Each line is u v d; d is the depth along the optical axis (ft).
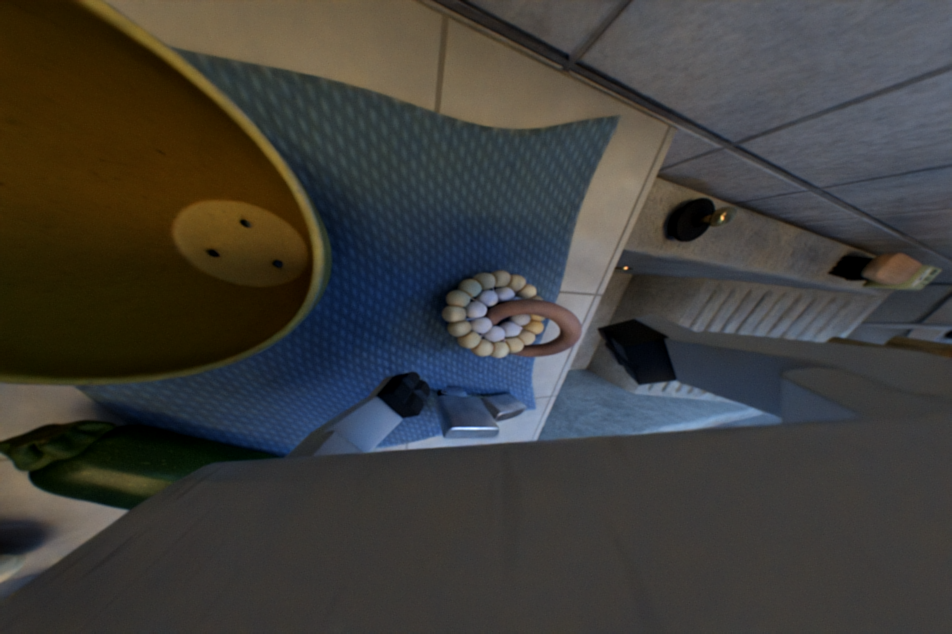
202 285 0.308
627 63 0.338
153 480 0.345
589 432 1.445
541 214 0.441
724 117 0.422
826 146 0.471
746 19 0.270
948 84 0.322
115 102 0.172
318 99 0.285
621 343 0.170
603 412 1.686
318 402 0.488
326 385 0.475
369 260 0.390
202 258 0.314
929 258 1.288
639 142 0.438
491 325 0.431
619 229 0.517
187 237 0.300
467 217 0.405
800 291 1.612
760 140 0.473
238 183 0.263
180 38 0.240
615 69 0.349
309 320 0.406
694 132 0.469
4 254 0.195
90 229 0.237
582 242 0.503
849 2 0.246
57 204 0.215
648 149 0.450
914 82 0.324
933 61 0.295
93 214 0.235
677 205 0.689
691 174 0.636
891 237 0.996
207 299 0.298
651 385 1.989
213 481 0.168
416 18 0.282
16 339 0.176
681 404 1.924
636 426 1.556
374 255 0.388
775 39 0.288
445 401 0.490
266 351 0.408
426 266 0.423
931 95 0.340
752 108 0.396
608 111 0.396
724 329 1.733
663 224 0.707
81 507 0.442
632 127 0.421
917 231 0.894
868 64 0.306
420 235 0.395
